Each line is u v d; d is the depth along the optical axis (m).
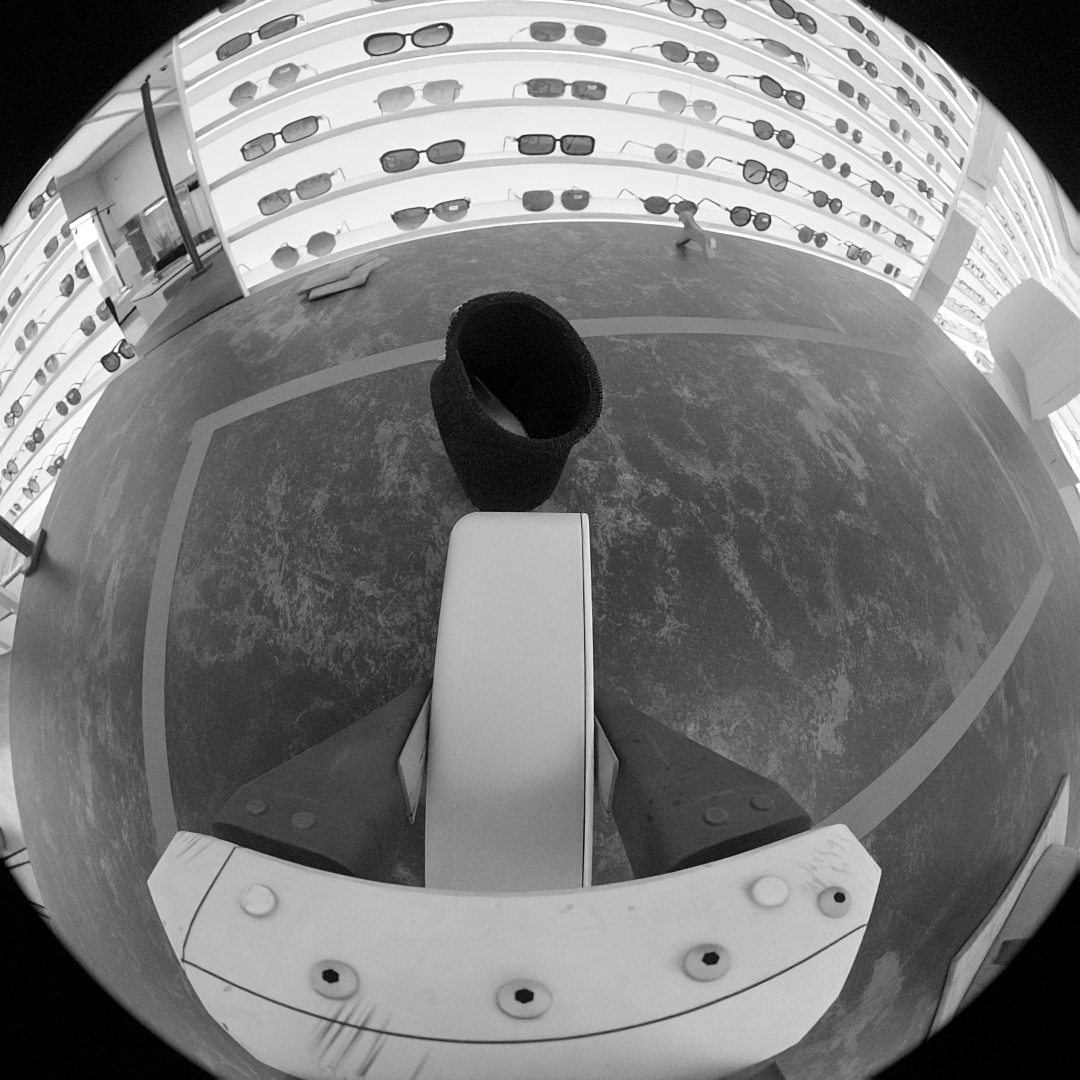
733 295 0.352
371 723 0.088
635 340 0.288
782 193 0.518
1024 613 0.165
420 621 0.178
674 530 0.203
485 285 0.337
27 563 0.163
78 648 0.146
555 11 0.179
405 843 0.129
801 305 0.366
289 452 0.231
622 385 0.258
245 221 0.418
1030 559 0.194
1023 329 0.431
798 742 0.148
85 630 0.155
